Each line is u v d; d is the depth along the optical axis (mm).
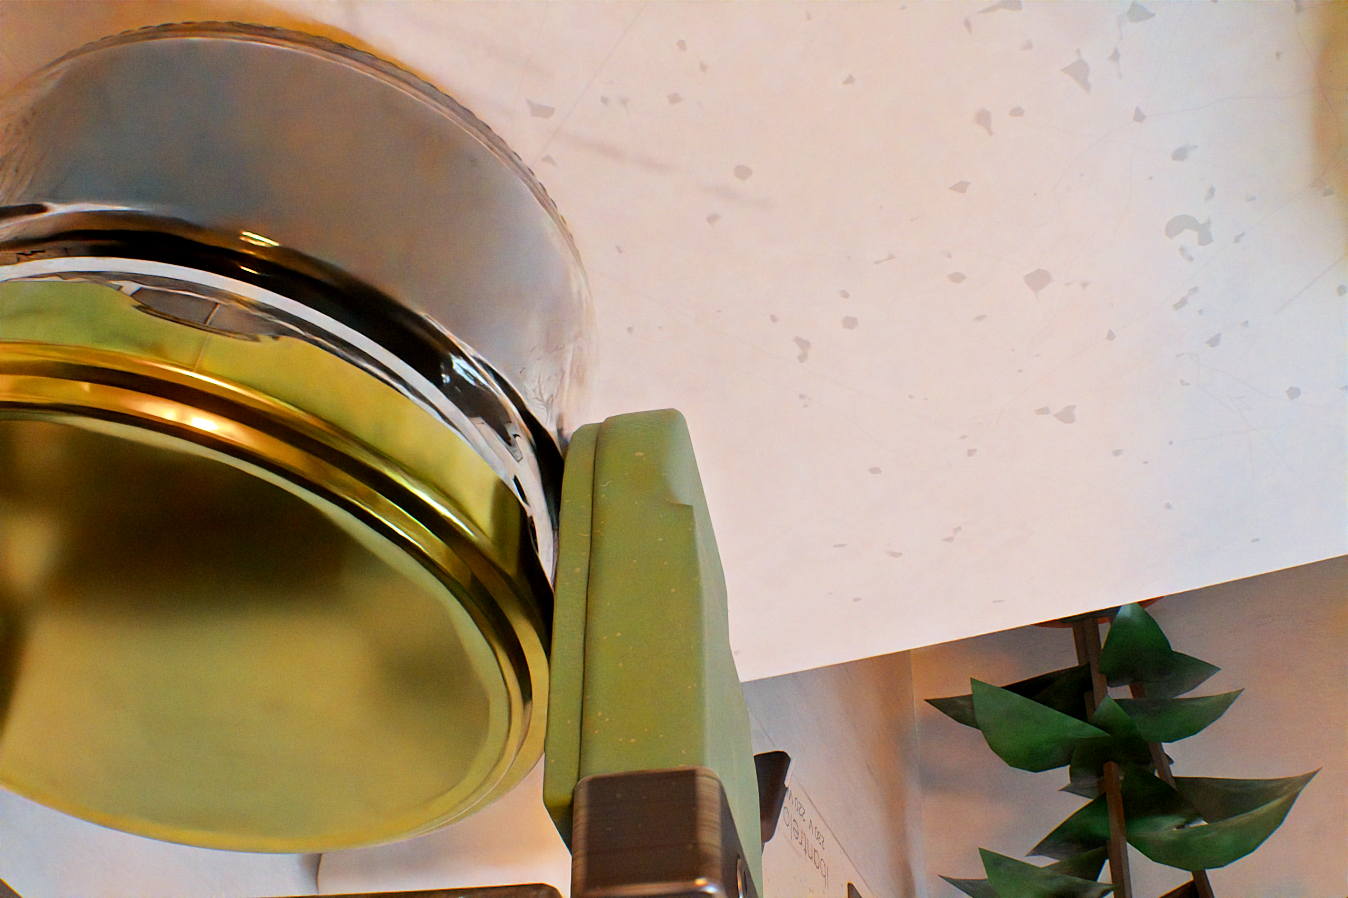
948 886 1235
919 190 158
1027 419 185
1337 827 1125
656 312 173
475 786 146
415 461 114
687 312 173
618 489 129
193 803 154
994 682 1360
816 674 1023
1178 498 196
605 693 113
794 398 183
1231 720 1233
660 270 168
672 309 172
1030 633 1381
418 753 142
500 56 146
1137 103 147
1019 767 1015
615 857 101
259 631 127
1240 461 189
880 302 170
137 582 122
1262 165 152
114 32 143
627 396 184
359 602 123
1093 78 145
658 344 177
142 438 108
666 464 132
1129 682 1111
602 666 115
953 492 196
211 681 134
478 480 121
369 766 145
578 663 117
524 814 371
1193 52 142
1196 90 146
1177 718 1057
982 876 1229
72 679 135
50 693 138
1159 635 1053
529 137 154
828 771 993
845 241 164
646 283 169
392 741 141
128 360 104
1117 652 1068
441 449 118
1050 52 143
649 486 129
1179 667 1153
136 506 114
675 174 157
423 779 146
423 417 118
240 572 120
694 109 151
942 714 1359
